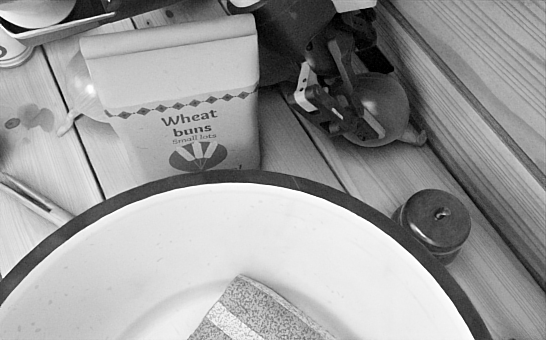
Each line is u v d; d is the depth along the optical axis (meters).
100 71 0.317
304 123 0.500
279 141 0.488
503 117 0.384
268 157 0.479
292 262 0.395
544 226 0.394
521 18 0.330
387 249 0.332
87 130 0.487
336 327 0.396
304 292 0.402
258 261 0.400
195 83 0.331
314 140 0.491
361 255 0.354
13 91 0.507
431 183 0.471
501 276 0.429
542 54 0.327
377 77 0.444
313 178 0.469
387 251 0.333
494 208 0.442
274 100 0.512
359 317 0.384
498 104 0.383
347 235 0.349
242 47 0.329
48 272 0.317
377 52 0.448
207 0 0.578
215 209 0.359
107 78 0.319
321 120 0.381
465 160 0.451
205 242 0.385
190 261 0.393
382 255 0.339
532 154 0.373
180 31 0.314
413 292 0.332
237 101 0.350
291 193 0.342
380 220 0.332
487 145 0.415
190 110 0.346
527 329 0.408
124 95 0.324
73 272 0.334
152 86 0.326
